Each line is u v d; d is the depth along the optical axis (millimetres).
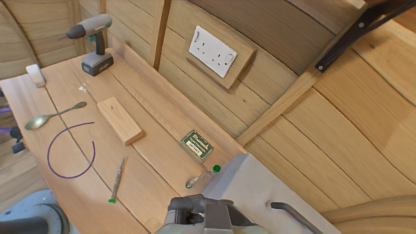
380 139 287
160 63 634
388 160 292
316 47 296
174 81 638
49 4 741
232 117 546
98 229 295
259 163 376
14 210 652
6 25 655
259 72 406
